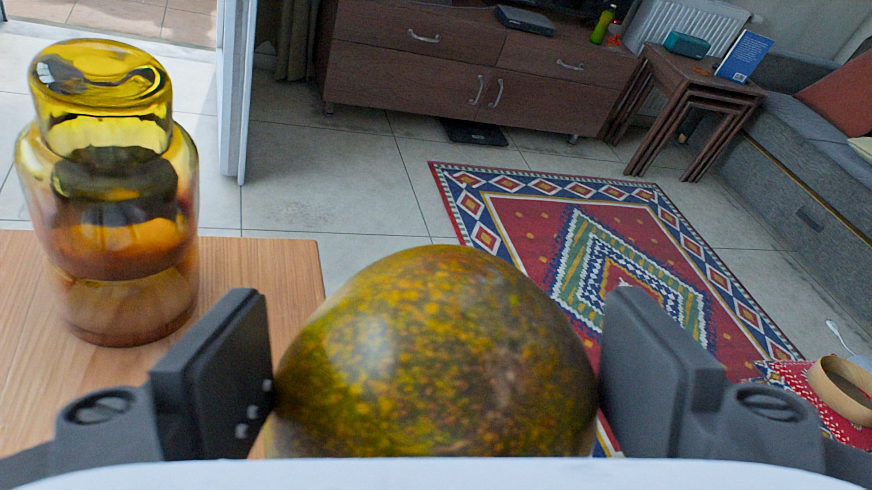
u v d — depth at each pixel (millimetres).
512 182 2180
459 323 104
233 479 54
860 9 2877
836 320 2155
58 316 302
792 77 2832
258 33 2153
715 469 56
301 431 112
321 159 1919
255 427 114
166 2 2451
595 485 53
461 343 103
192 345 93
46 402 268
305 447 111
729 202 2671
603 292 1828
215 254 369
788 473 55
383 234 1722
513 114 2296
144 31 2204
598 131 2492
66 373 281
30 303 303
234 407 103
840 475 72
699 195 2628
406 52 1968
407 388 101
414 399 100
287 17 2013
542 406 104
